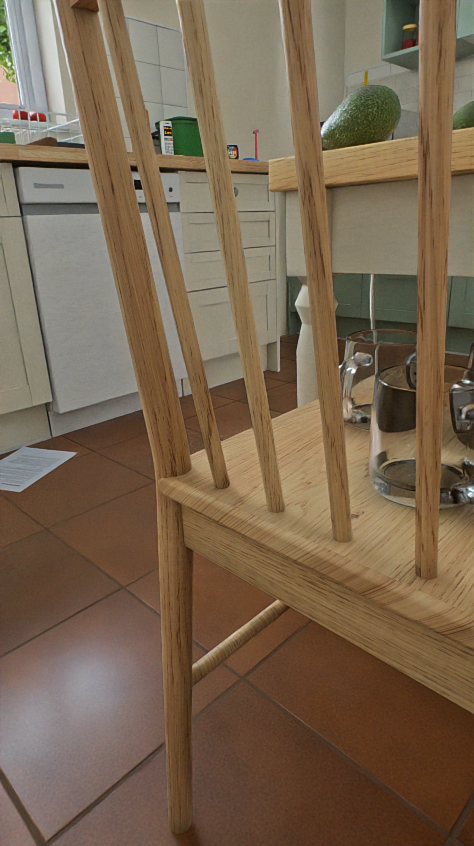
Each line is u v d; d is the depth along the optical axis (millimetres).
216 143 297
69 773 694
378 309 2884
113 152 372
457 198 596
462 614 299
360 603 363
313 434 563
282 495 412
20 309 1609
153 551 1167
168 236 364
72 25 339
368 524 391
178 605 524
